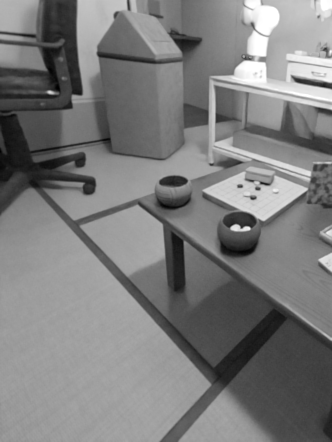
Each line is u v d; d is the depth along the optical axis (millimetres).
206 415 634
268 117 2682
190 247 1127
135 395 655
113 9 1817
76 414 616
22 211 1222
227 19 2655
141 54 1574
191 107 3255
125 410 629
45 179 1357
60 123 1803
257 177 909
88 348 738
